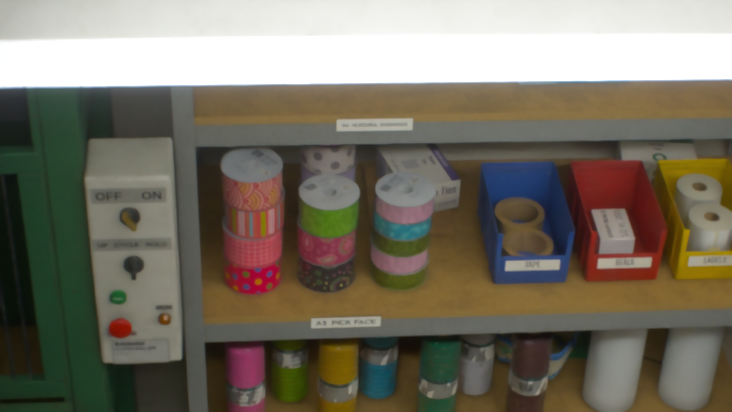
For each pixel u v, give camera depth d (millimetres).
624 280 3078
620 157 3303
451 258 3104
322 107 2693
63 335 2754
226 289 2992
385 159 3225
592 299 3030
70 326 2743
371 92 2739
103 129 3109
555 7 926
